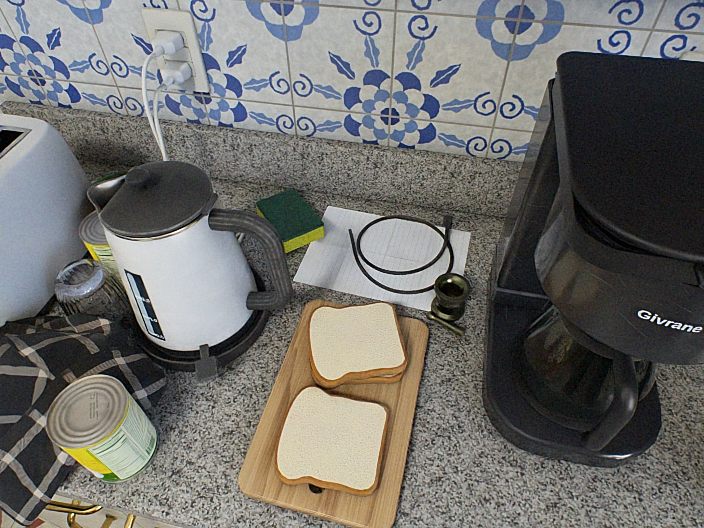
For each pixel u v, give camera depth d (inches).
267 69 28.03
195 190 20.10
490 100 26.43
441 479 20.75
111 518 32.89
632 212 12.27
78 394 19.37
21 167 23.84
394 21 24.48
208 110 31.11
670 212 12.24
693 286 12.08
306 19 25.39
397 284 27.75
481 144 28.56
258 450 21.06
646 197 12.63
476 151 28.98
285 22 25.75
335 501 19.66
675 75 16.68
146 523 32.17
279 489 20.00
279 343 25.32
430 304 26.79
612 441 20.13
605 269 12.38
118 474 20.32
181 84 29.72
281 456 20.38
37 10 28.50
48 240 25.93
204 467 21.24
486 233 30.32
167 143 32.82
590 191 12.82
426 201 31.56
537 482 20.61
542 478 20.71
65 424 18.56
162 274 20.14
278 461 20.24
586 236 12.24
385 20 24.54
